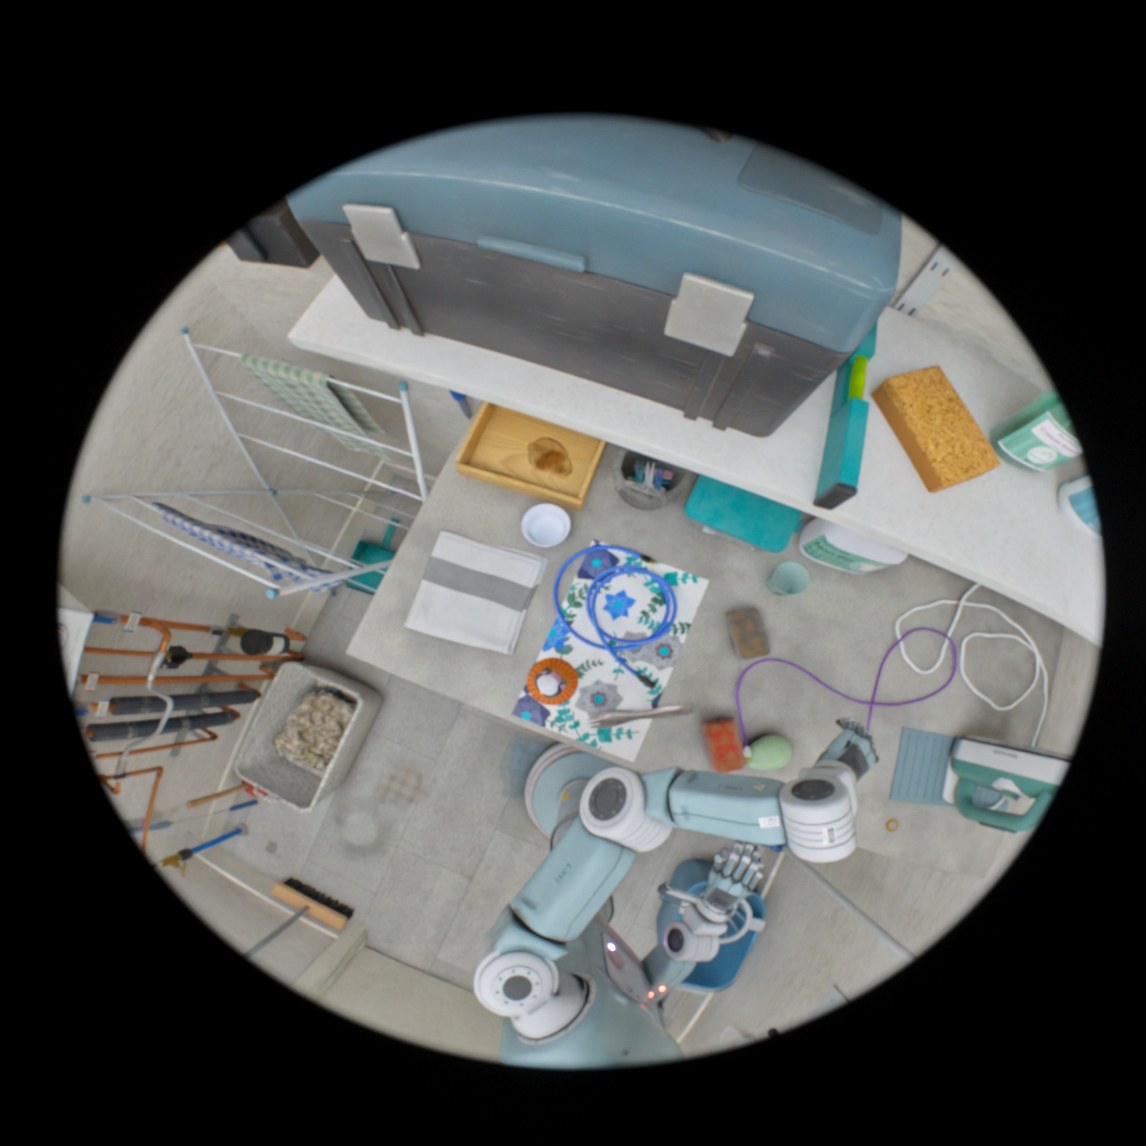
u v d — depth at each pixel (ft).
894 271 0.619
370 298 1.149
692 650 2.548
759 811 1.224
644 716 2.472
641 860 5.031
